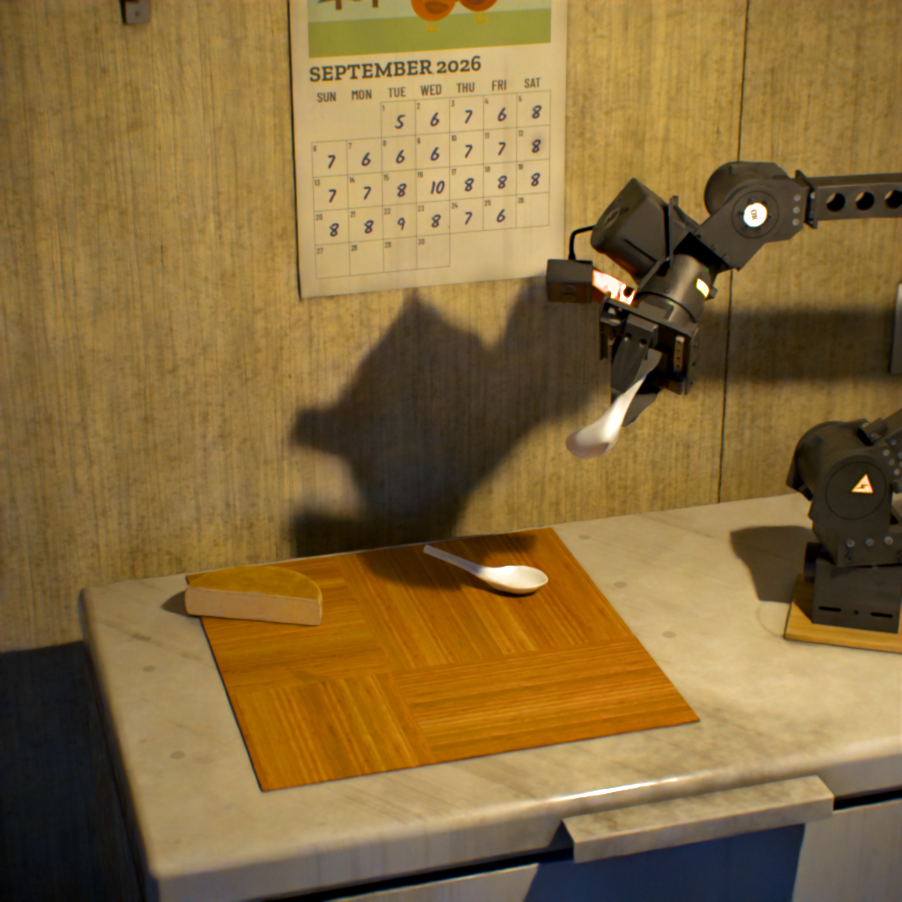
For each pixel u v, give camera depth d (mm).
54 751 2237
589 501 2313
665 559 2068
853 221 2269
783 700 1803
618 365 1695
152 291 2059
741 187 1722
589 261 1769
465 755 1712
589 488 2306
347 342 2145
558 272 1766
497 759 1711
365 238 2101
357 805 1646
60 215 2000
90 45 1943
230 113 2010
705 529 2135
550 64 2085
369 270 2117
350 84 2030
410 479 2233
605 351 1800
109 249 2029
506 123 2096
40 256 2011
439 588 2002
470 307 2171
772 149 2203
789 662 1867
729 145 2186
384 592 1994
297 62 2005
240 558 2210
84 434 2099
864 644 1887
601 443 1757
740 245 1735
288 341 2125
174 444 2133
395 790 1667
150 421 2115
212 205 2042
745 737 1744
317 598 1923
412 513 2251
